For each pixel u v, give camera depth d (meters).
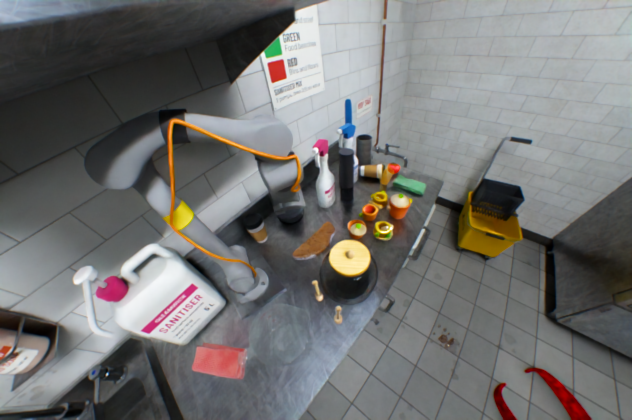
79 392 0.427
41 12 0.077
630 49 0.574
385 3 0.728
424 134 1.508
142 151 0.213
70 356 0.397
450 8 0.897
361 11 0.677
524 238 1.378
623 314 0.614
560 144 0.921
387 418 0.836
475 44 0.930
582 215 1.006
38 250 0.296
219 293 0.523
